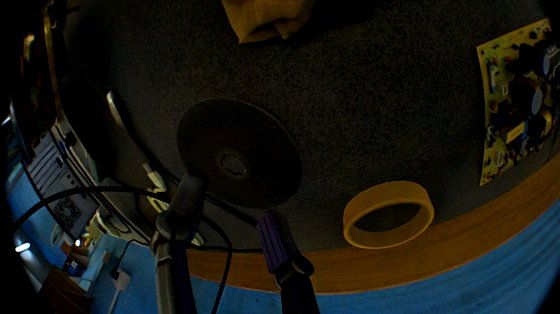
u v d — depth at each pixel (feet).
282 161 0.437
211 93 0.362
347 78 0.307
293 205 0.545
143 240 1.284
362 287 0.529
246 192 0.532
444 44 0.220
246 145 0.425
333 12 0.240
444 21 0.194
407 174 0.413
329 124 0.369
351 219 0.452
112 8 0.213
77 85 0.376
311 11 0.204
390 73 0.284
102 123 0.483
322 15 0.246
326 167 0.438
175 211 0.172
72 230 0.709
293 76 0.321
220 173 0.500
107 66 0.328
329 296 0.621
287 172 0.456
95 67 0.328
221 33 0.282
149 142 0.489
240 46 0.296
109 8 0.210
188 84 0.354
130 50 0.301
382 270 0.544
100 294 1.108
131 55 0.310
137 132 0.472
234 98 0.357
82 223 0.857
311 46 0.283
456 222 0.497
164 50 0.305
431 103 0.297
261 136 0.403
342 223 0.572
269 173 0.468
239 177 0.496
